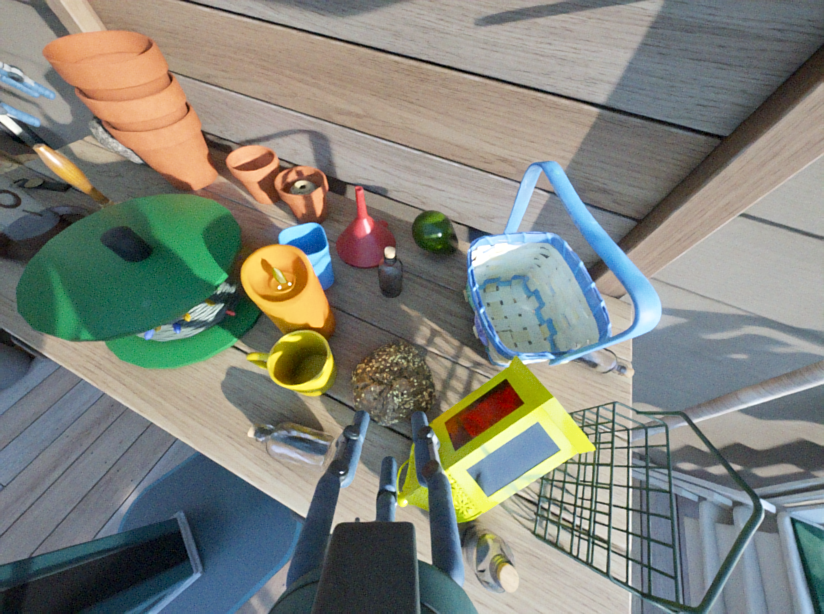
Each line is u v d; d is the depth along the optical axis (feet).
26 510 3.105
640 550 3.256
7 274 1.392
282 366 1.091
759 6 0.751
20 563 1.432
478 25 1.021
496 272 1.422
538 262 1.364
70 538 2.993
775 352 1.681
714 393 2.190
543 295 1.379
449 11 1.024
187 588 2.272
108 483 3.267
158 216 1.199
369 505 0.986
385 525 0.322
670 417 1.750
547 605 0.878
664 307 1.770
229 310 1.283
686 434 2.884
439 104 1.292
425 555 0.924
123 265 1.051
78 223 1.148
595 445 0.825
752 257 1.331
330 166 1.905
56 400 3.704
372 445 1.088
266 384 1.187
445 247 1.452
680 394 2.417
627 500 0.820
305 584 0.337
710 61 0.859
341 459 0.631
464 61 1.123
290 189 1.583
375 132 1.550
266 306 0.930
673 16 0.823
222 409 1.123
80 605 1.537
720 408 1.499
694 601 2.229
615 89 0.999
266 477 1.010
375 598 0.250
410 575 0.271
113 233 0.999
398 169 1.682
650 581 0.668
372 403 1.097
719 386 2.115
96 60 1.408
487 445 0.761
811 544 1.801
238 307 1.348
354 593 0.254
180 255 1.094
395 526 0.321
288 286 0.997
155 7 1.522
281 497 0.982
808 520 1.889
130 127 1.422
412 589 0.259
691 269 1.491
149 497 2.570
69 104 2.941
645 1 0.823
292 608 0.317
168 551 2.195
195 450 3.502
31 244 1.428
